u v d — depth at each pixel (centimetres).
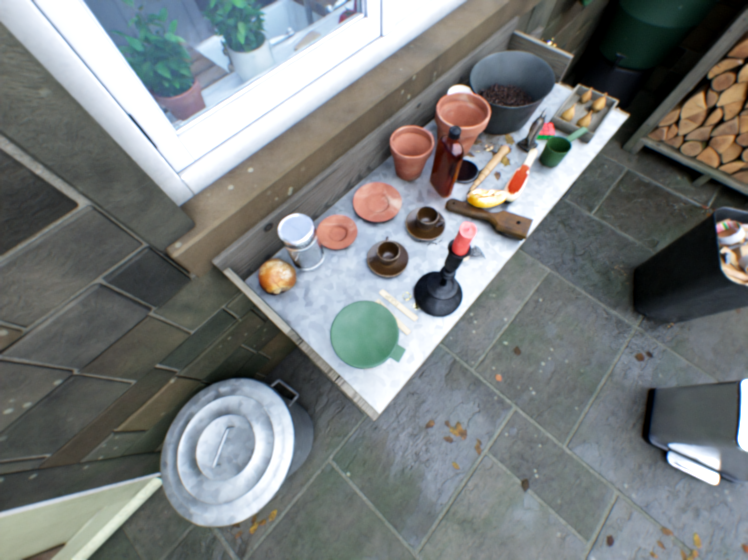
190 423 101.2
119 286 62.5
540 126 95.6
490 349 161.9
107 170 48.6
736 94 166.7
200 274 73.8
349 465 141.6
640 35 185.2
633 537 129.7
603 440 144.2
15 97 37.0
